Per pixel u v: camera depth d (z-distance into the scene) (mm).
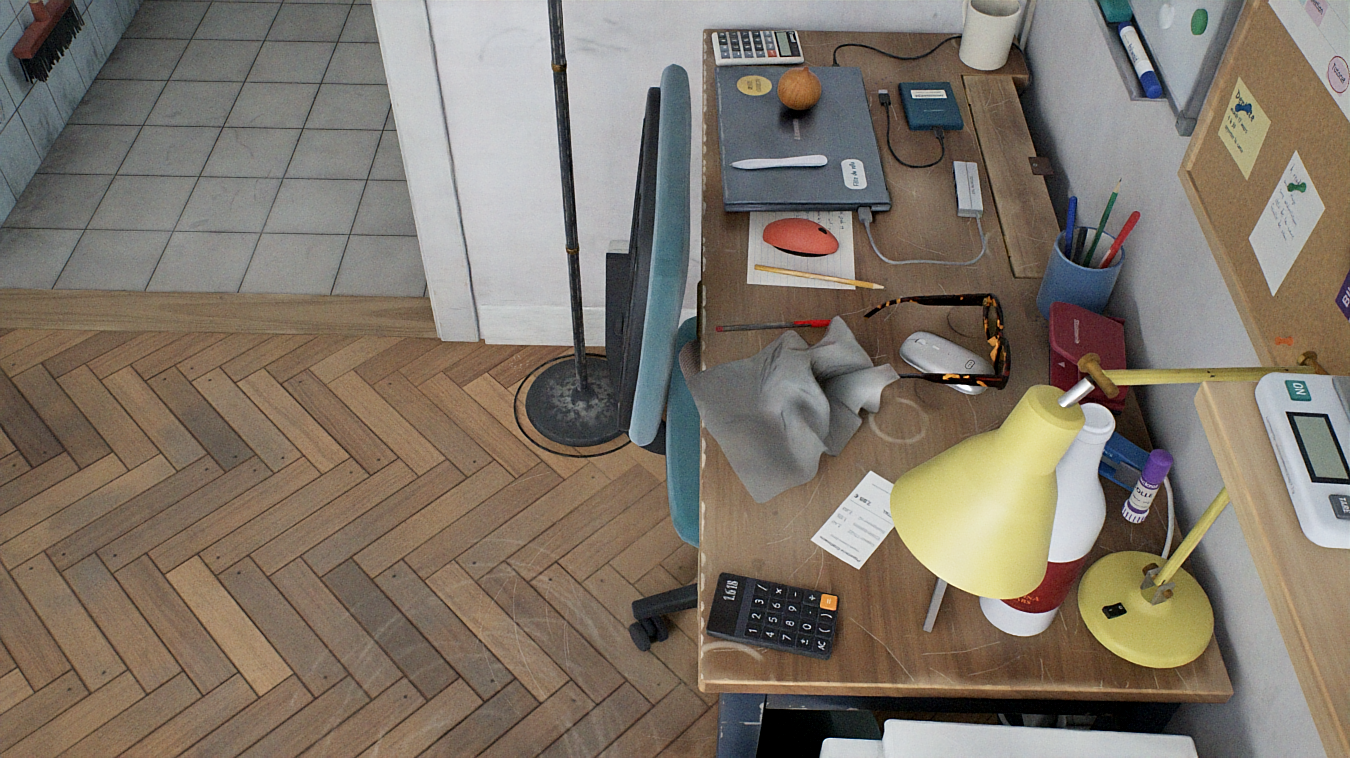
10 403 2298
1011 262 1498
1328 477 669
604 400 2285
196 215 2686
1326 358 960
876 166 1596
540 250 2251
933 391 1344
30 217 2675
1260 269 1073
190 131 2905
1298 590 639
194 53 3143
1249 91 1099
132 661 1920
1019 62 1812
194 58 3127
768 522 1217
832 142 1632
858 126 1658
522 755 1817
